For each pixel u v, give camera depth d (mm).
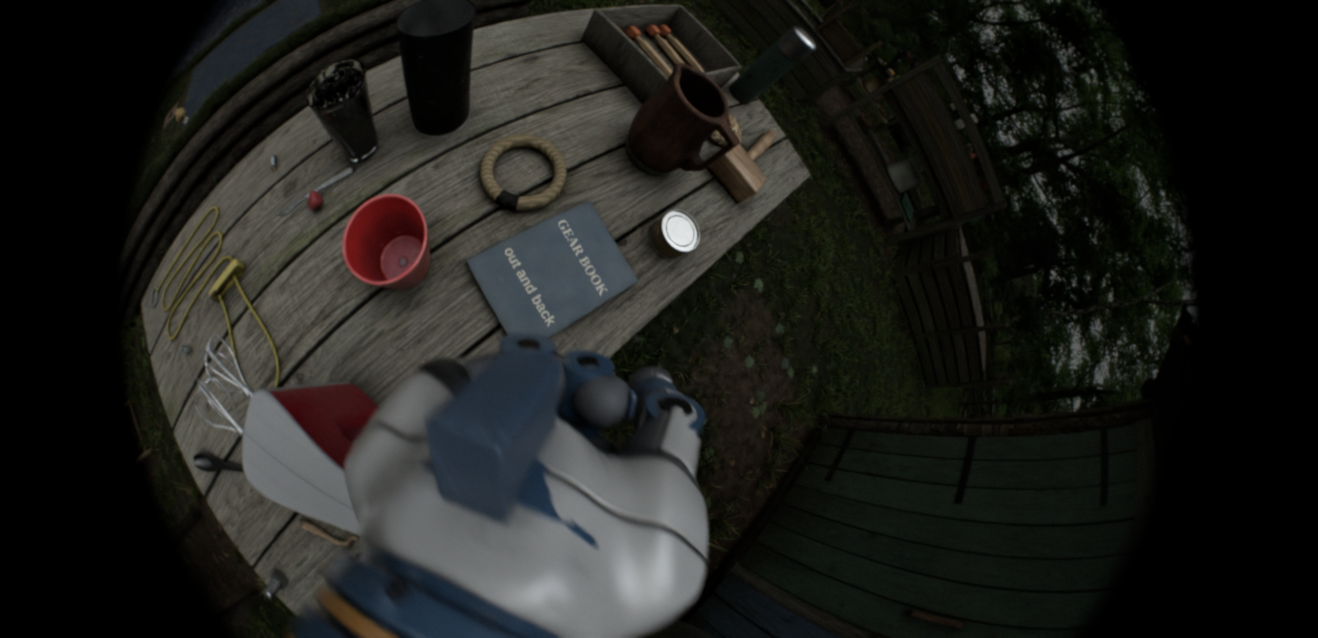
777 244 1828
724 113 425
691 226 521
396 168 340
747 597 999
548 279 422
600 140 511
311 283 263
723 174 606
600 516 57
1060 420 522
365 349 299
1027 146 6379
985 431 853
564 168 449
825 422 1698
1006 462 649
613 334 470
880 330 2402
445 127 362
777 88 2296
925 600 509
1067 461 383
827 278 2055
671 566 55
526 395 52
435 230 366
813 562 977
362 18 538
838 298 2092
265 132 493
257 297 210
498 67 433
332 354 272
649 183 545
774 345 1676
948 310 2377
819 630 677
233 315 175
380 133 326
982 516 587
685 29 629
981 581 396
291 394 141
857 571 809
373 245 295
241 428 96
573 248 446
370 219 267
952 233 2378
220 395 139
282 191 233
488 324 387
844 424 1580
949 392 3690
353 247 250
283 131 222
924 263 2390
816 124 2461
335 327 282
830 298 2034
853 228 2433
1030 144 6199
